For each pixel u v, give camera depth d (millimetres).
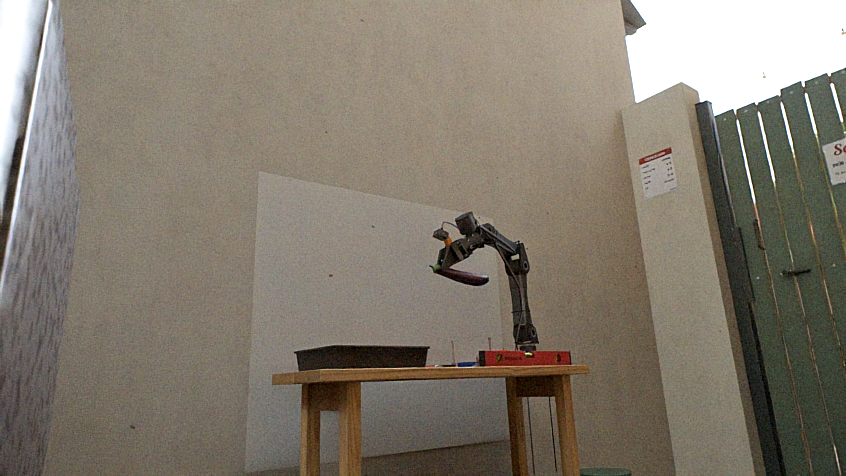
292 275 1814
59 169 605
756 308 2750
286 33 2033
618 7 3723
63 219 692
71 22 1589
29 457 626
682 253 2963
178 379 1533
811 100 2668
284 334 1748
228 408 1594
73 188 766
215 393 1583
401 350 1577
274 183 1855
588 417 2533
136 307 1513
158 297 1553
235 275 1700
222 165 1761
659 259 3068
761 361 2703
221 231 1707
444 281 2204
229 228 1725
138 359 1485
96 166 1538
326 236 1927
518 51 2896
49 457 1321
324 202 1955
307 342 1789
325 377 1375
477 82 2631
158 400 1491
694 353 2840
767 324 2700
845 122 2540
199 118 1752
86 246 1476
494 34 2805
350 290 1933
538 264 2580
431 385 2044
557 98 3011
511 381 2135
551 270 2627
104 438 1397
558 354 1966
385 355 1541
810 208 2612
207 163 1732
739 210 2879
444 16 2601
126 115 1619
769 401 2652
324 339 1828
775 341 2662
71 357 1396
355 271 1964
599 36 3466
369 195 2082
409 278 2102
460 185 2393
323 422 1756
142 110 1651
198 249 1652
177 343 1554
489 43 2762
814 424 2489
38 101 441
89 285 1458
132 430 1438
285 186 1877
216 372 1598
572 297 2673
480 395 2174
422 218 2214
